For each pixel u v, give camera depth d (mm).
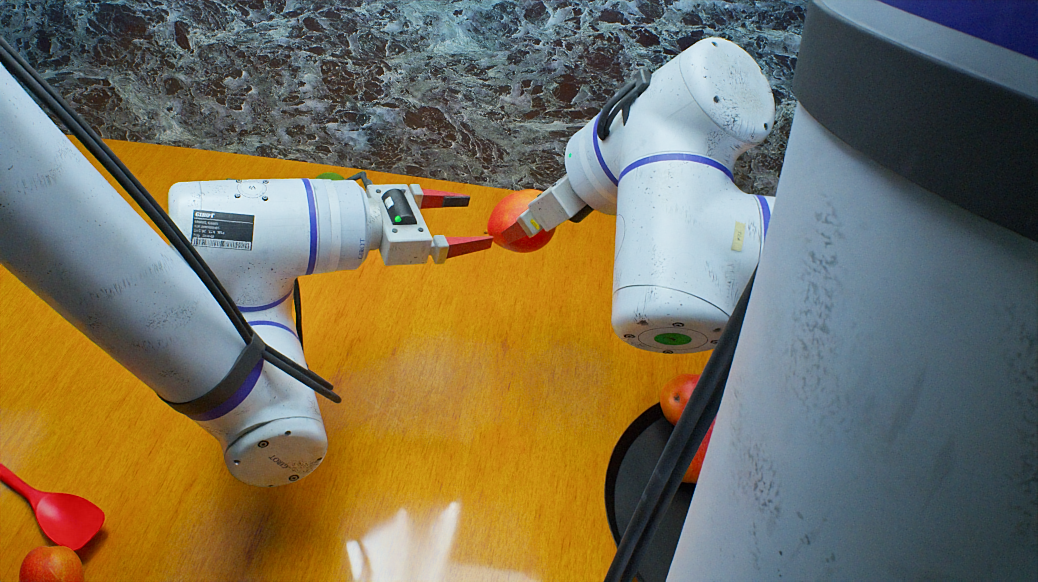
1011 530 118
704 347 620
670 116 623
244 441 673
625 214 626
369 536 837
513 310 1110
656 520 338
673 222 593
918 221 117
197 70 1259
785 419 155
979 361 113
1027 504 115
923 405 123
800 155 151
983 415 115
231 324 637
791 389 153
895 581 137
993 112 100
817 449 146
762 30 1054
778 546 161
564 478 908
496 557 828
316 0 1140
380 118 1268
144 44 1238
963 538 124
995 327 110
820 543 149
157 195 1269
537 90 1186
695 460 862
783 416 156
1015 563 120
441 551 829
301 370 691
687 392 919
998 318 109
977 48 101
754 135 611
